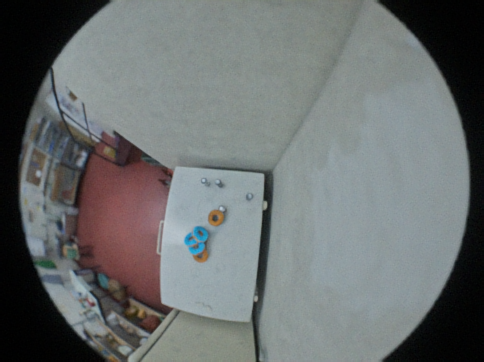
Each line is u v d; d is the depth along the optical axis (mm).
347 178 185
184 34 142
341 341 63
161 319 940
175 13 86
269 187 960
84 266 1101
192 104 360
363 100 130
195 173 769
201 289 575
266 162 773
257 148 618
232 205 714
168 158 840
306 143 366
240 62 222
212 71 247
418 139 51
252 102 344
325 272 193
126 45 114
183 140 591
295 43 157
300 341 150
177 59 202
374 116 115
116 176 1681
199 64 225
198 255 624
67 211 1242
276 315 355
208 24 128
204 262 624
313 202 300
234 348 323
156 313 1006
